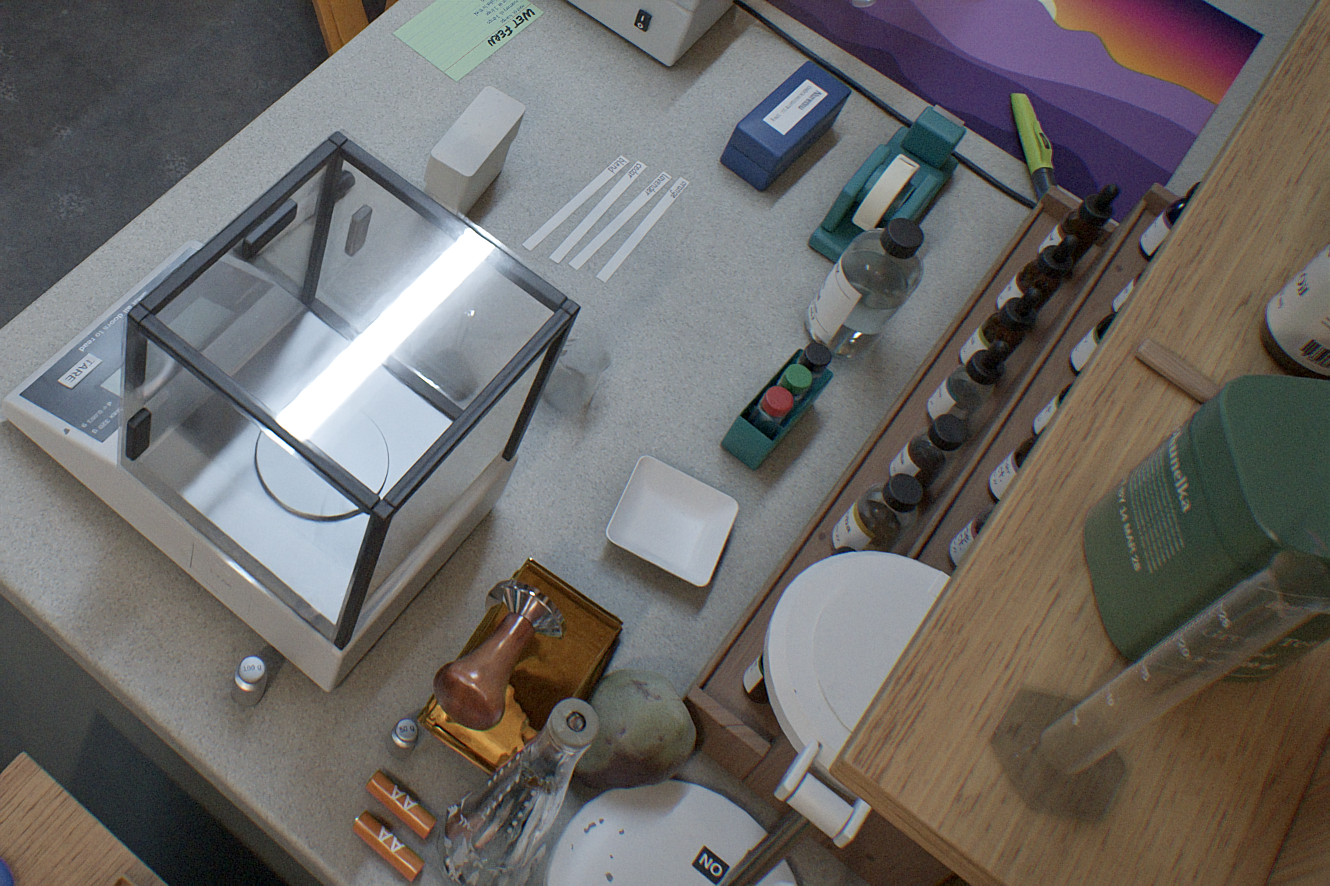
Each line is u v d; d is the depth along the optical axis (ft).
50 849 3.398
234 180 4.496
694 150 4.778
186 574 3.805
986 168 4.887
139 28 8.104
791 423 4.090
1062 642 2.238
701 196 4.679
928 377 4.288
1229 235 2.720
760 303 4.482
